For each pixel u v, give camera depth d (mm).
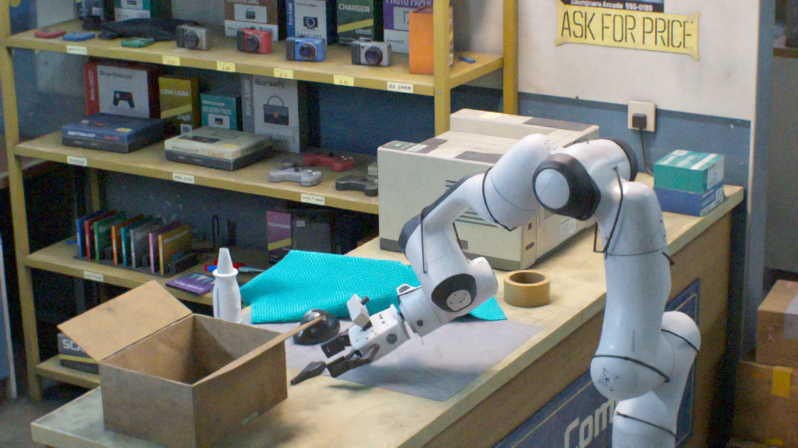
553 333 3422
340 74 4403
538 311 3526
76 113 5478
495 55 4589
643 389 2800
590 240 3958
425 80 4321
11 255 5825
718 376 4487
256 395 3033
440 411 3056
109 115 5165
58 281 5738
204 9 5088
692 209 4115
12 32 5523
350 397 3123
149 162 4882
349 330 3240
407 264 3543
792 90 5986
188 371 3193
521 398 3407
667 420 2880
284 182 4663
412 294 3189
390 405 3086
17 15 5490
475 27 4627
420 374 3218
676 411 2893
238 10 4861
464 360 3280
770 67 4395
